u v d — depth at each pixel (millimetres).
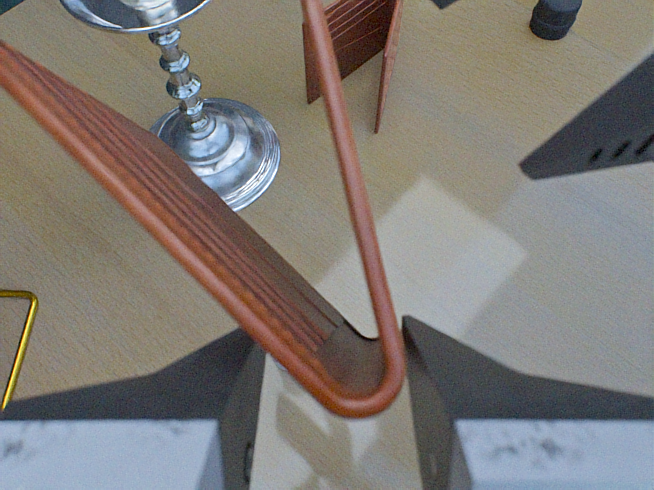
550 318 409
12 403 90
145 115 503
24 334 405
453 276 425
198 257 93
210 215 140
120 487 70
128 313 417
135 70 528
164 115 489
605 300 414
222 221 148
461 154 477
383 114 498
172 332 410
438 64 524
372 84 514
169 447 76
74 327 413
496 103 501
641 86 90
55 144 490
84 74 527
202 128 431
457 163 473
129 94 515
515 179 464
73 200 463
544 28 523
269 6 564
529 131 486
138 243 444
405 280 425
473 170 469
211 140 435
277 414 381
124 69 529
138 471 72
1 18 562
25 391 392
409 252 435
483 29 543
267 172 460
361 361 134
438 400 92
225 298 91
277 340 90
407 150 480
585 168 106
